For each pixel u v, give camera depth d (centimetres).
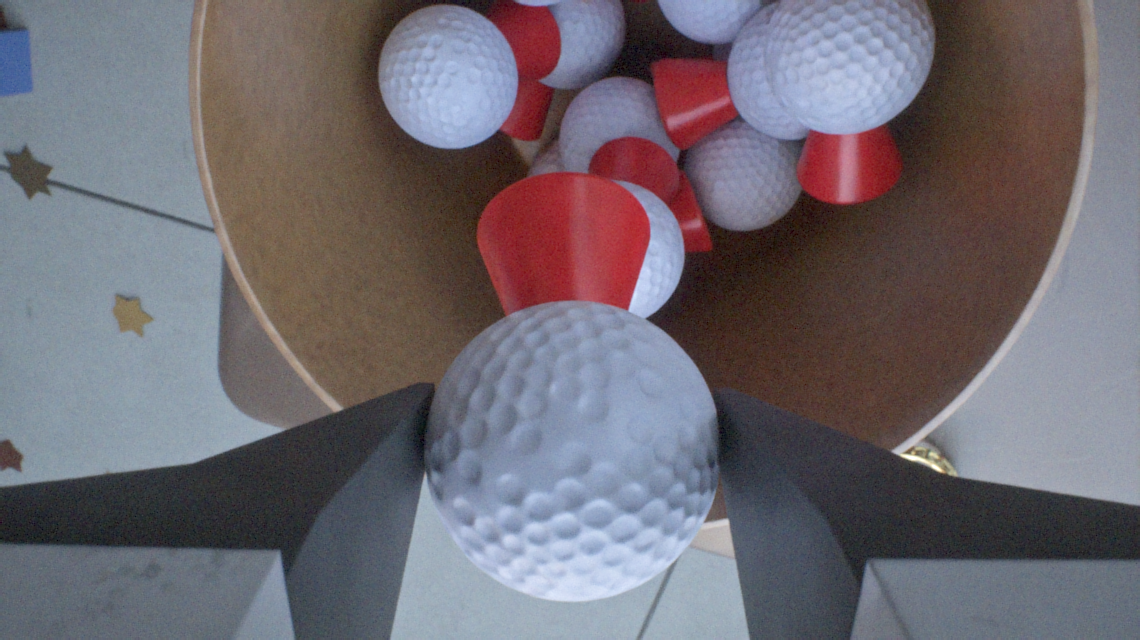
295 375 39.8
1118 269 32.5
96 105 109.3
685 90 24.3
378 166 25.0
